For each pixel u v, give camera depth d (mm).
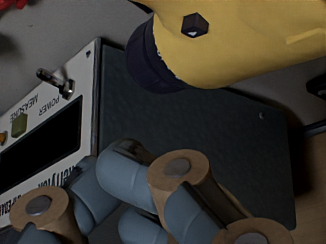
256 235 97
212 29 217
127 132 307
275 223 99
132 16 311
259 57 215
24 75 370
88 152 291
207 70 243
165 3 211
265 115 387
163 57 257
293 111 427
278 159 381
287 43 194
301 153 469
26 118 367
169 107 333
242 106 375
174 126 331
